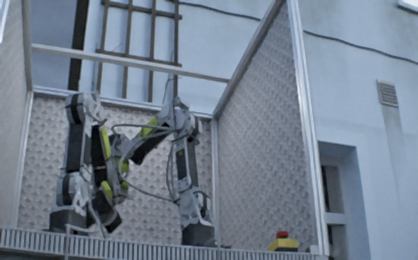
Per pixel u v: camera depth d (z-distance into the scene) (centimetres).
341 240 303.4
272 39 191.4
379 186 307.9
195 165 148.4
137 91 275.6
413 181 320.2
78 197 126.6
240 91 224.8
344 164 324.1
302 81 156.0
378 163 315.2
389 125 332.3
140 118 246.7
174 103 155.4
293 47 164.2
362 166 308.5
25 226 206.5
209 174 247.1
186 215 136.8
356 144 313.9
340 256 298.5
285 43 178.3
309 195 143.1
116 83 273.1
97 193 151.8
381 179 310.8
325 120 313.6
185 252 118.4
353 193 311.3
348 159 321.7
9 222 200.8
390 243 293.2
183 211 137.9
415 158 329.4
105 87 269.8
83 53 213.3
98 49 276.2
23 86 212.1
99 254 111.0
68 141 137.0
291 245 136.8
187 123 149.0
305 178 152.8
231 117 234.5
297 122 162.5
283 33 181.0
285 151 169.9
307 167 146.2
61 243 108.9
